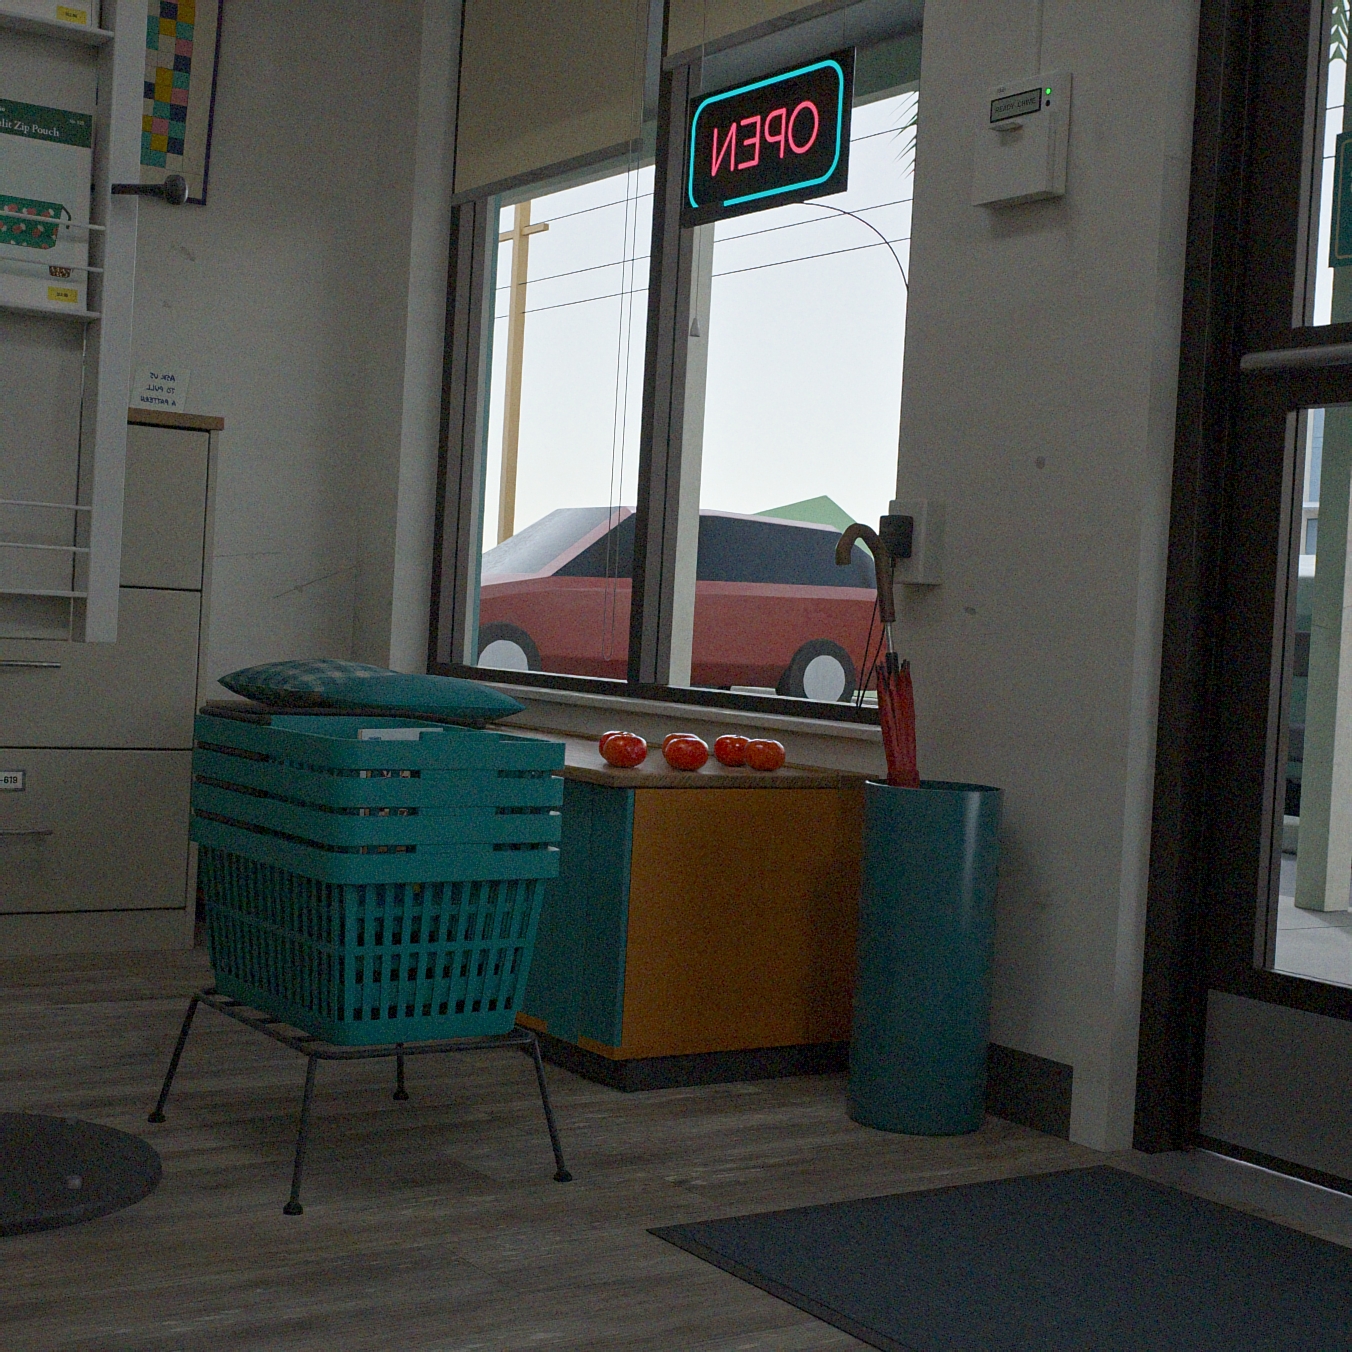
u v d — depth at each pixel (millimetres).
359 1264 2067
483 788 2336
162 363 4398
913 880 2722
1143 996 2712
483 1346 1855
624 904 2855
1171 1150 2697
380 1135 2576
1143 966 2713
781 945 3009
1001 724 2883
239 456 4504
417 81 4493
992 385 2923
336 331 4617
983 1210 2373
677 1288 2046
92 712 3736
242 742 2444
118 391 2263
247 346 4503
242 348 4496
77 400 2243
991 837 2751
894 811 2736
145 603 3781
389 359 4562
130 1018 3201
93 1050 2964
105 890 3765
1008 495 2887
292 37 4527
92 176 2251
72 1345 1802
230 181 4463
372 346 4637
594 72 4001
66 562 2245
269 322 4528
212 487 3844
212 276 4451
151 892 3814
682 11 3749
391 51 4608
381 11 4641
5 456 2203
